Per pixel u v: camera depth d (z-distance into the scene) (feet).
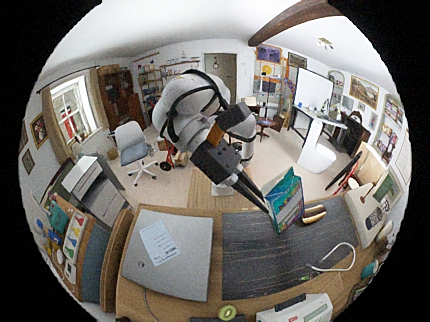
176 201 4.858
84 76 3.286
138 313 0.337
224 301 0.647
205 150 0.624
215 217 1.447
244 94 10.777
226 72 13.213
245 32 5.236
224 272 0.917
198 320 0.416
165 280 0.746
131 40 3.774
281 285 0.691
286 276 0.762
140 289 0.641
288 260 0.910
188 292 0.671
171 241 1.095
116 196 3.473
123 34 2.537
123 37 2.869
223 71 13.138
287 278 0.739
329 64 5.642
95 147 6.015
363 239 0.548
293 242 1.068
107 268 0.809
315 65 7.124
